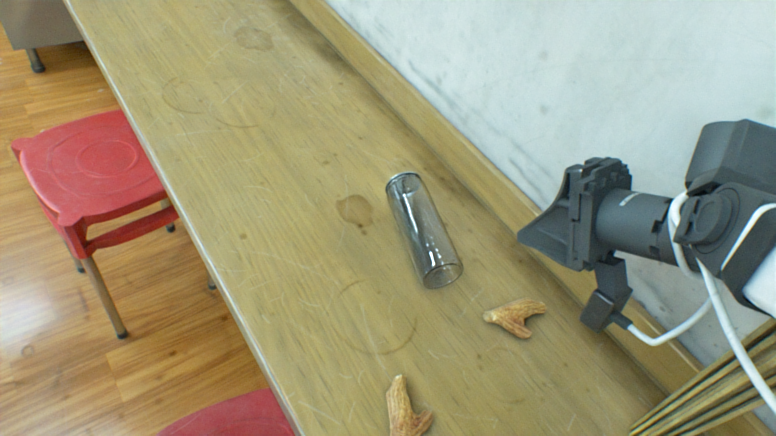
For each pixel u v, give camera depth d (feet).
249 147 2.504
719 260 1.094
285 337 1.881
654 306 1.972
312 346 1.875
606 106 1.847
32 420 3.834
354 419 1.728
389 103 2.907
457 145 2.532
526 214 2.295
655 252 1.441
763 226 0.981
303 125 2.677
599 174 1.518
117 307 4.515
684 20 1.539
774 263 0.953
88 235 4.947
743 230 1.048
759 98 1.449
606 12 1.729
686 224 1.209
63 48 6.740
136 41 2.915
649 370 2.027
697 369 1.853
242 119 2.630
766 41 1.391
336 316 1.972
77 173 3.479
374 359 1.882
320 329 1.925
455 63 2.424
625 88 1.765
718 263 1.093
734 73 1.479
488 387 1.883
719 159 1.340
